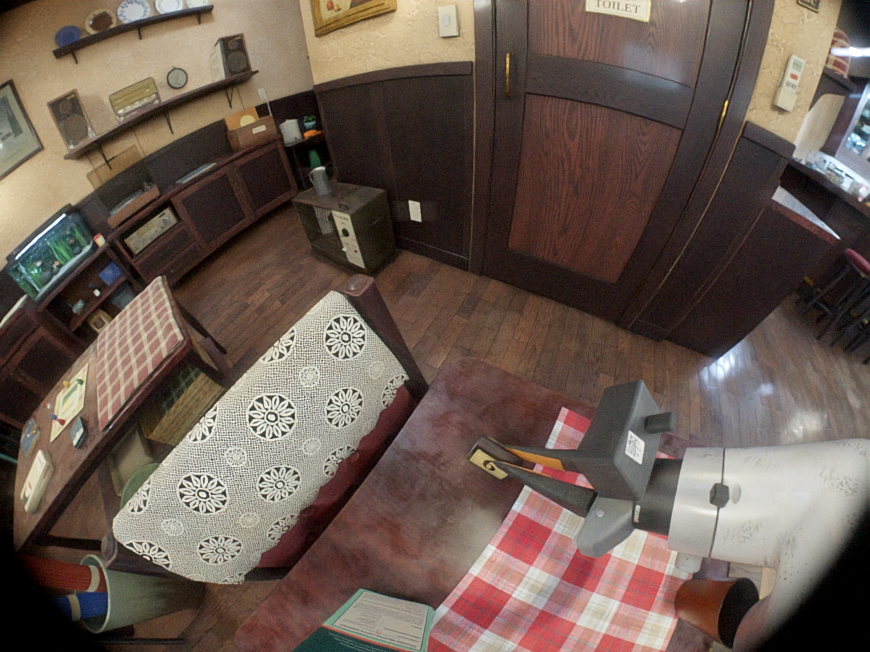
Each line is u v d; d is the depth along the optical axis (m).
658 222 0.691
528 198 0.980
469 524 0.208
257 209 1.908
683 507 0.062
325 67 1.028
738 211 0.454
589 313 1.138
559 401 0.311
